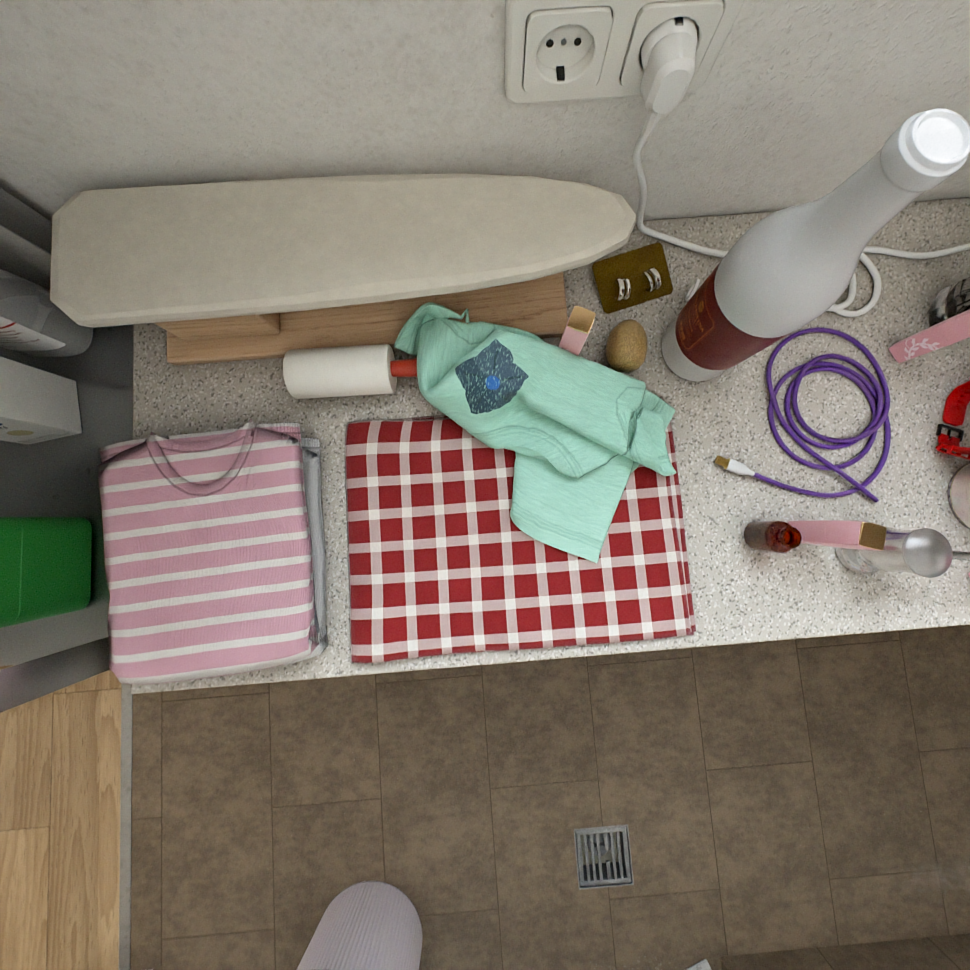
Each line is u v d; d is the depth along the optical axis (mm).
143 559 430
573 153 423
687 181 472
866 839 1287
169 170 406
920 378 502
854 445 494
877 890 1273
